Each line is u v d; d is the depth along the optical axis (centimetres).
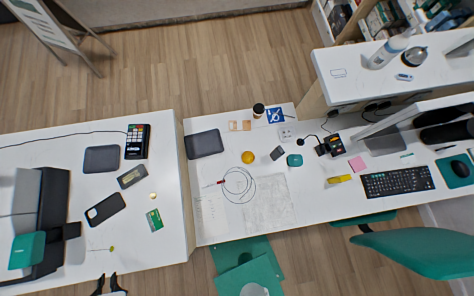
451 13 104.7
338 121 100.9
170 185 75.3
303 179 92.2
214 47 204.2
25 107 183.0
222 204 88.7
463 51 70.8
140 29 210.2
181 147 87.7
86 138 80.4
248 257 137.7
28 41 204.6
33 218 60.4
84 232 70.3
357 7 150.4
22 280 58.0
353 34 172.1
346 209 88.5
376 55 65.2
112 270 67.0
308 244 151.6
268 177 92.3
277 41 207.1
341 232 154.2
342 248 151.0
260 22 214.3
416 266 62.8
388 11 138.4
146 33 208.8
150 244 69.4
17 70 194.4
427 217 152.8
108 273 66.7
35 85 189.7
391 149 95.9
